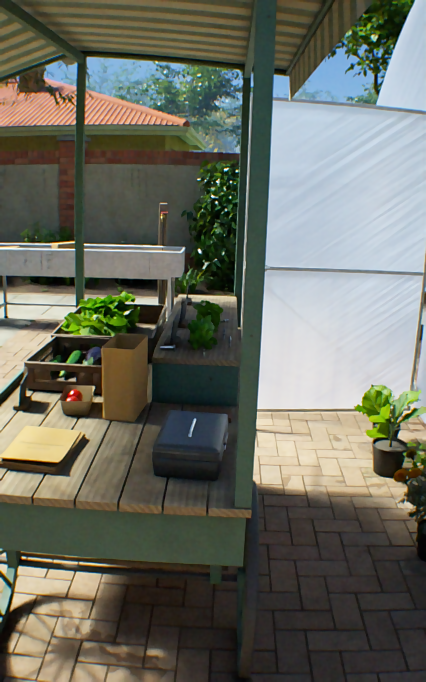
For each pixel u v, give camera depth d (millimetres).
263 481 3162
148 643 1988
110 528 1405
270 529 2726
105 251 5748
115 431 1741
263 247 1202
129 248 6139
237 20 1839
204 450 1461
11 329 5907
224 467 1554
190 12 1795
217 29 1998
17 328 5951
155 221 8941
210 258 7962
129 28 2105
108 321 2458
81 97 2671
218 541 1407
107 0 1717
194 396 1959
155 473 1490
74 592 2230
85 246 6143
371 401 3219
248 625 1575
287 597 2256
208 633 2052
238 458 1328
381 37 8037
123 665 1878
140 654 1933
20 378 2121
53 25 2121
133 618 2110
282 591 2294
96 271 5809
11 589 2089
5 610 2016
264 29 1086
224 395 1955
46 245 6144
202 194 8817
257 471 3271
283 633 2060
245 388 1283
